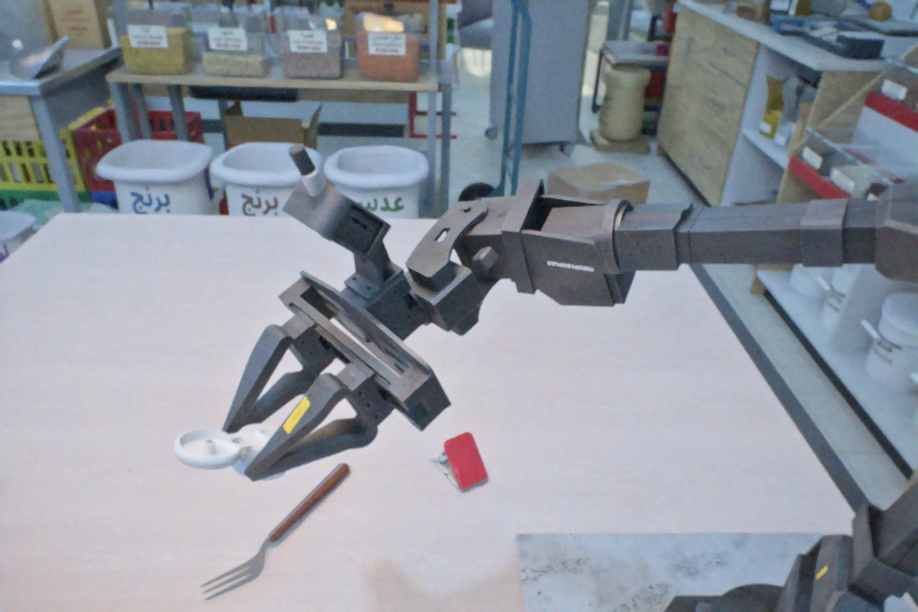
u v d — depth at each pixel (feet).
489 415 2.794
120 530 2.242
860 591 1.378
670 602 2.014
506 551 2.220
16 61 5.995
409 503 2.380
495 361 3.116
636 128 13.247
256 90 8.109
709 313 3.539
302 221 1.192
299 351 1.440
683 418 2.817
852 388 6.564
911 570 1.299
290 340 1.412
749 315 8.312
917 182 1.150
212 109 13.293
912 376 5.858
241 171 6.453
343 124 13.600
